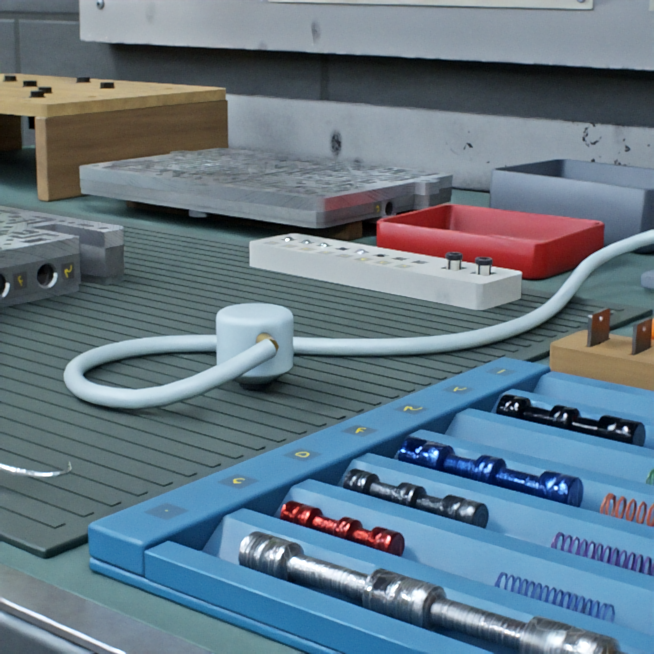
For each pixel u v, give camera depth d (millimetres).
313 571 343
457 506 386
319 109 1133
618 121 978
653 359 526
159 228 865
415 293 678
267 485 397
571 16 952
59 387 527
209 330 615
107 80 1198
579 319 639
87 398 501
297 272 728
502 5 982
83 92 1069
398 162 1092
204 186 859
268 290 695
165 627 339
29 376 541
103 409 501
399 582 327
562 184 839
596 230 780
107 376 542
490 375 510
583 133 984
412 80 1083
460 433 464
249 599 334
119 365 558
